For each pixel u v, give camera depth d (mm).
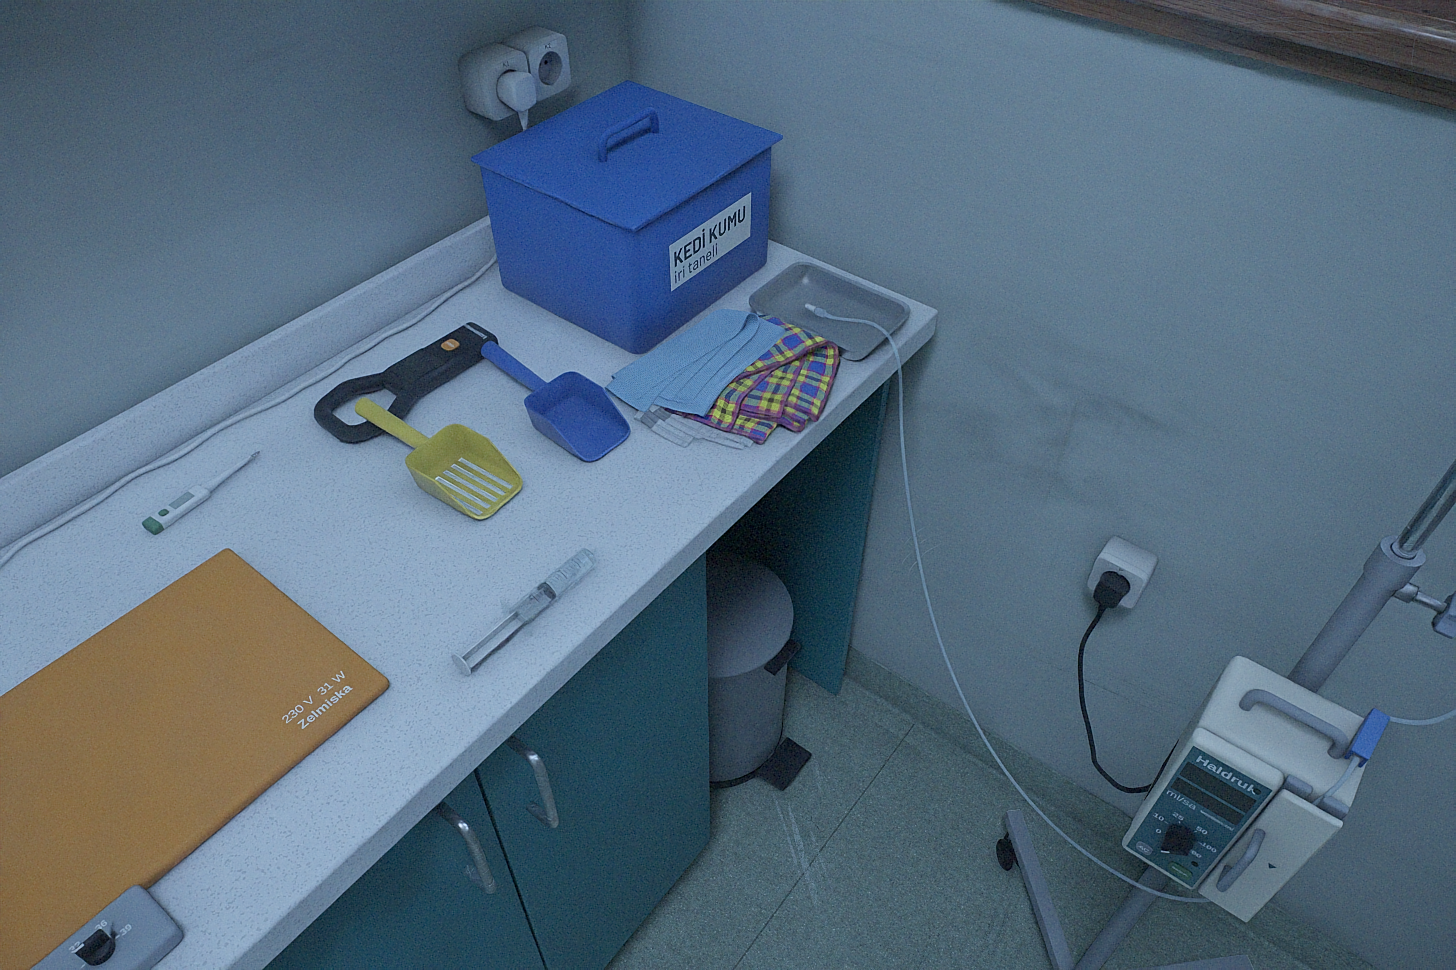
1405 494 1020
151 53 873
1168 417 1143
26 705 802
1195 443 1140
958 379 1309
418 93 1110
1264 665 1260
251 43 939
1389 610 1106
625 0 1298
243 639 849
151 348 995
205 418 1047
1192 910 1596
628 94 1239
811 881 1625
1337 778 770
